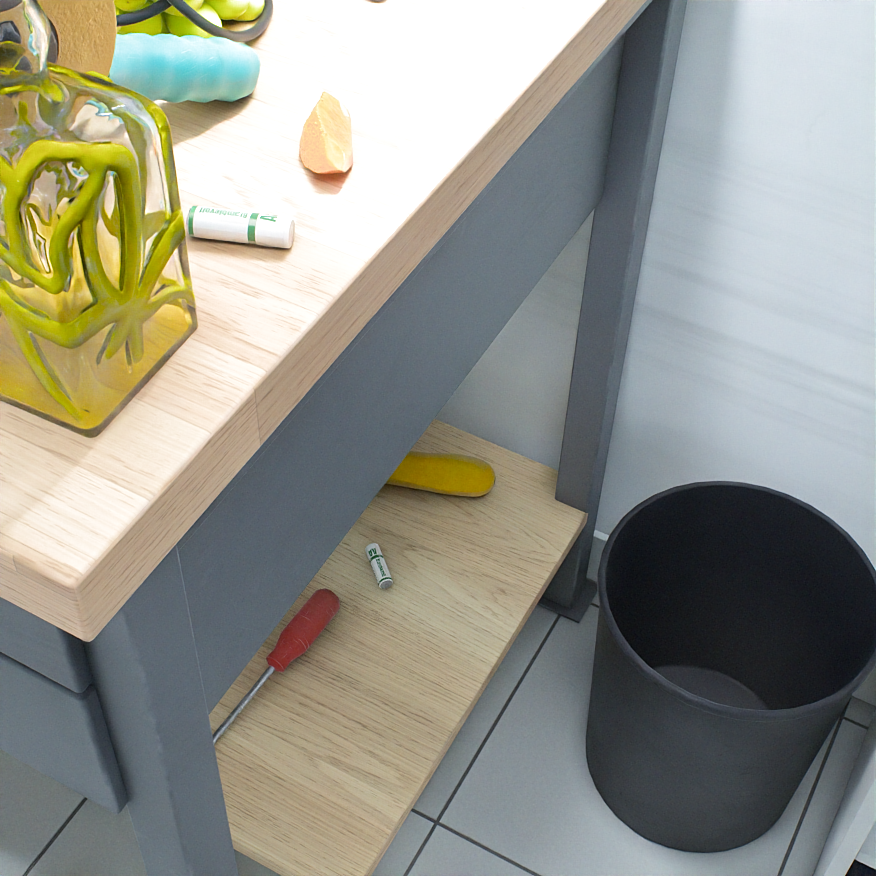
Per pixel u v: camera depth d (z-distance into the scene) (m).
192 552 0.714
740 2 1.056
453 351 0.967
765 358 1.276
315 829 1.201
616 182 1.146
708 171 1.172
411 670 1.314
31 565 0.520
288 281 0.632
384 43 0.770
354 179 0.685
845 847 1.174
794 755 1.243
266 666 1.312
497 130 0.731
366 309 0.663
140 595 0.608
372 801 1.220
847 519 1.360
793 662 1.427
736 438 1.362
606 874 1.371
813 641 1.383
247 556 0.779
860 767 1.341
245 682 1.299
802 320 1.226
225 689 0.824
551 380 1.440
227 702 1.284
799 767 1.282
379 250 0.652
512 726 1.482
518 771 1.445
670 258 1.254
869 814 1.125
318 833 1.198
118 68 0.636
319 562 0.886
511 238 0.988
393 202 0.674
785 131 1.110
